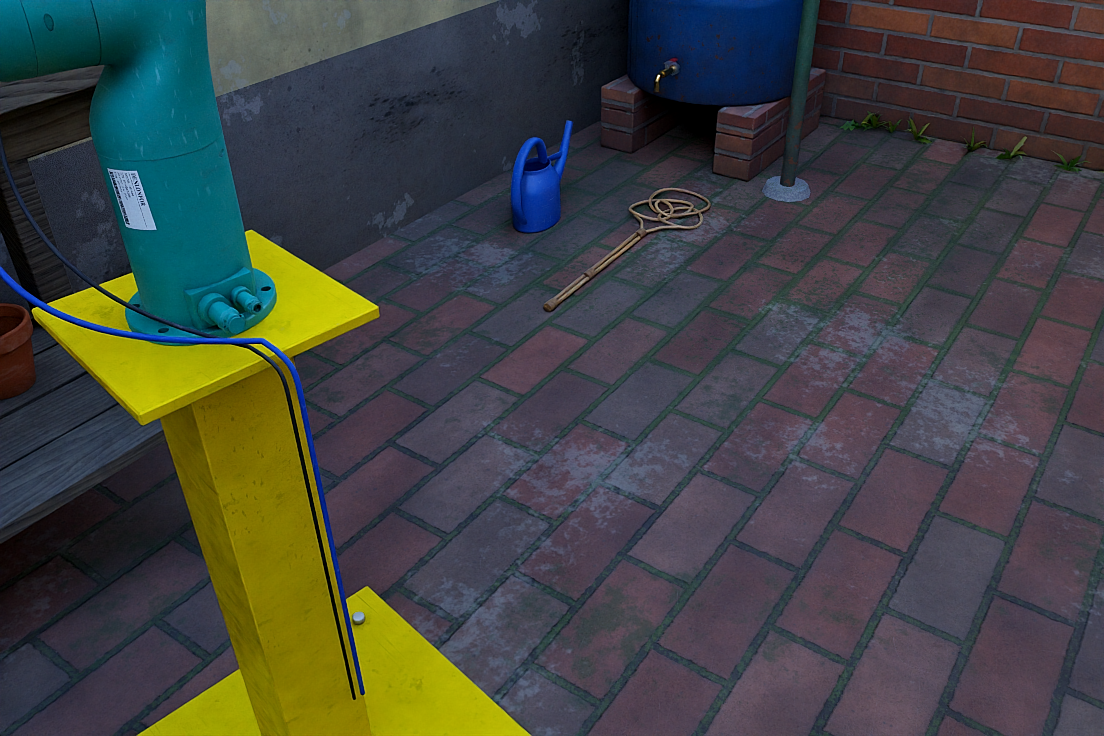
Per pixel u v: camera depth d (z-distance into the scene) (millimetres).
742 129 2699
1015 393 1893
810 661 1362
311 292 841
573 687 1330
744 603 1453
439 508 1638
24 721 1293
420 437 1801
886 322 2122
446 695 1307
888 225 2526
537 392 1917
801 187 2678
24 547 1570
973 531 1574
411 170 2507
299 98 2119
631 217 2585
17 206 1533
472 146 2689
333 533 1590
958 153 2938
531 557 1539
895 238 2463
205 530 942
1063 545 1545
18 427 1413
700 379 1947
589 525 1598
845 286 2258
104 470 1340
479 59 2592
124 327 796
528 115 2865
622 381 1945
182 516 1628
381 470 1723
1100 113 2736
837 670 1348
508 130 2805
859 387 1917
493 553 1547
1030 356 2002
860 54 3056
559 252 2420
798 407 1864
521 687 1332
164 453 1770
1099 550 1534
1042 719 1276
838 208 2617
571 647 1388
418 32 2364
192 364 748
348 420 1848
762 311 2167
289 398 746
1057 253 2384
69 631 1422
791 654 1372
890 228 2511
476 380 1954
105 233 1831
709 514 1617
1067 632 1398
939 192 2698
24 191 1534
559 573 1509
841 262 2358
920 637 1394
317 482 804
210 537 939
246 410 837
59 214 1741
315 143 2201
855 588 1475
